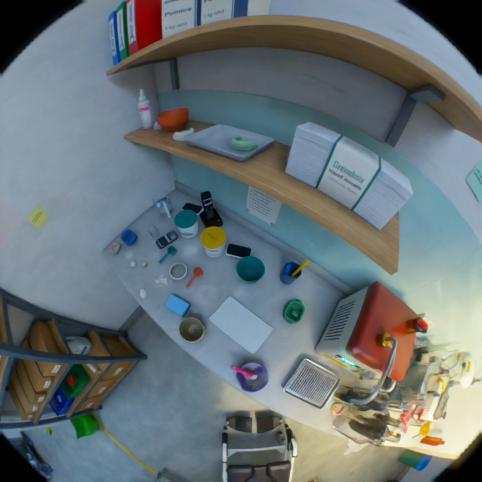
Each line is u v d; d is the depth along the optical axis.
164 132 0.449
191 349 0.561
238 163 0.339
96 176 0.512
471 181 0.102
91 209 0.575
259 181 0.309
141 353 1.222
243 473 0.429
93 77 0.205
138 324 1.355
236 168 0.329
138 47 0.139
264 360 0.553
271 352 0.569
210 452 0.772
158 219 0.854
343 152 0.219
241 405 1.063
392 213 0.228
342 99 0.227
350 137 0.284
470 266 0.180
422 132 0.150
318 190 0.310
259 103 0.347
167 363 1.209
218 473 0.618
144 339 1.292
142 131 0.475
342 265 0.607
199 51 0.246
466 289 0.209
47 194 0.342
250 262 0.720
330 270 0.676
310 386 0.479
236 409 1.041
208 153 0.360
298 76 0.235
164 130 0.460
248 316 0.630
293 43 0.128
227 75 0.311
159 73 0.371
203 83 0.364
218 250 0.711
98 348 0.775
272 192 0.307
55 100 0.153
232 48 0.225
